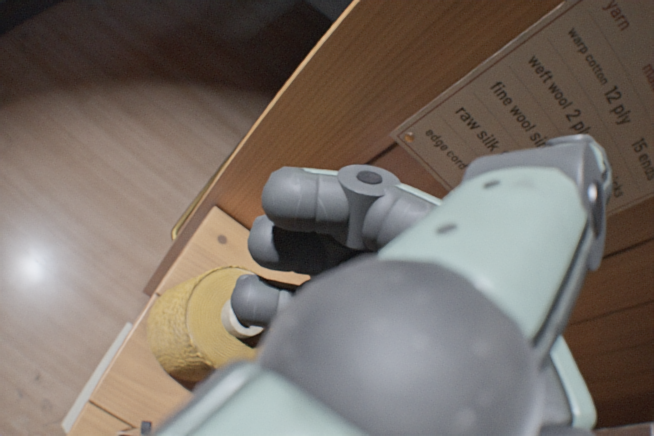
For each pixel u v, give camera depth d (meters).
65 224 0.936
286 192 0.074
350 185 0.074
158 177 1.171
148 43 1.354
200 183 1.254
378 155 0.311
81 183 1.009
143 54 1.320
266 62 1.703
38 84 1.021
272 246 0.086
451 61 0.219
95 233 0.982
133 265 1.014
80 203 0.986
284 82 1.714
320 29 2.105
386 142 0.290
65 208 0.953
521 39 0.188
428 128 0.264
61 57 1.104
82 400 0.632
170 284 0.385
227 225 0.456
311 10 2.151
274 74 1.698
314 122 0.303
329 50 0.248
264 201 0.077
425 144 0.276
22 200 0.879
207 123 1.370
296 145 0.331
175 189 1.191
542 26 0.176
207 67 1.482
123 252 1.011
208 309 0.249
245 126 1.470
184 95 1.359
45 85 1.036
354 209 0.074
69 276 0.891
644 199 0.218
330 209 0.074
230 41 1.625
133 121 1.192
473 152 0.263
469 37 0.202
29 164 0.925
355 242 0.078
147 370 0.333
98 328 0.884
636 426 0.267
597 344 0.377
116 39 1.271
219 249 0.437
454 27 0.202
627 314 0.316
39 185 0.926
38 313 0.801
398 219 0.068
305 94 0.285
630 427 0.273
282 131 0.324
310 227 0.077
